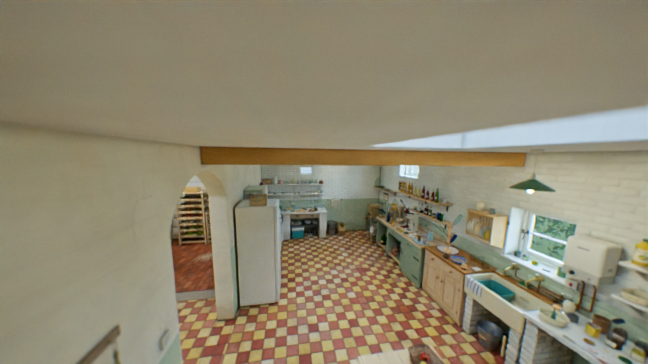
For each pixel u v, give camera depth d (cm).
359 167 671.8
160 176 139.8
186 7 12.3
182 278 419.2
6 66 21.4
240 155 208.3
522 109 36.5
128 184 112.2
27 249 69.4
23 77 24.4
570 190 223.5
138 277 118.9
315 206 667.6
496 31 14.3
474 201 338.5
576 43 15.7
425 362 172.4
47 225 75.0
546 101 31.4
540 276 244.1
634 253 175.8
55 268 77.4
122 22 13.9
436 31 14.3
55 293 77.4
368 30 14.3
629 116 93.3
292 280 416.4
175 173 158.1
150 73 22.4
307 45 16.3
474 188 337.8
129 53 18.1
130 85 26.5
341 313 330.5
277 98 31.3
